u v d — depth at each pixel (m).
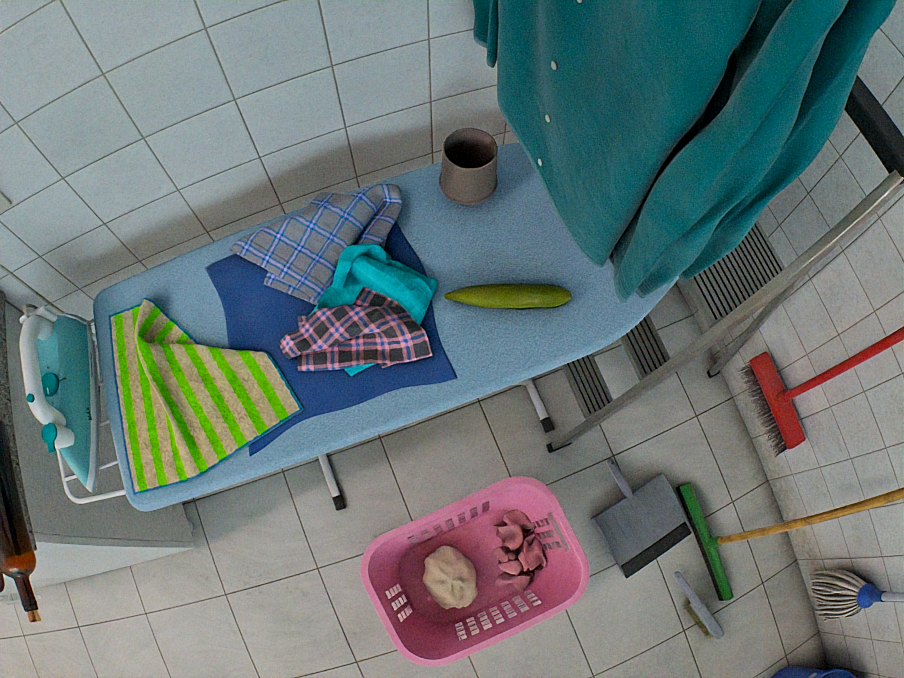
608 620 1.457
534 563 1.478
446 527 1.482
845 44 0.253
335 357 0.796
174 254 1.039
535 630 1.453
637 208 0.536
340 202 0.841
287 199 1.038
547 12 0.513
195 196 0.917
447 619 1.464
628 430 1.647
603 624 1.453
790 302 1.262
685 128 0.394
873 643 1.102
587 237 0.656
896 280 0.879
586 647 1.431
